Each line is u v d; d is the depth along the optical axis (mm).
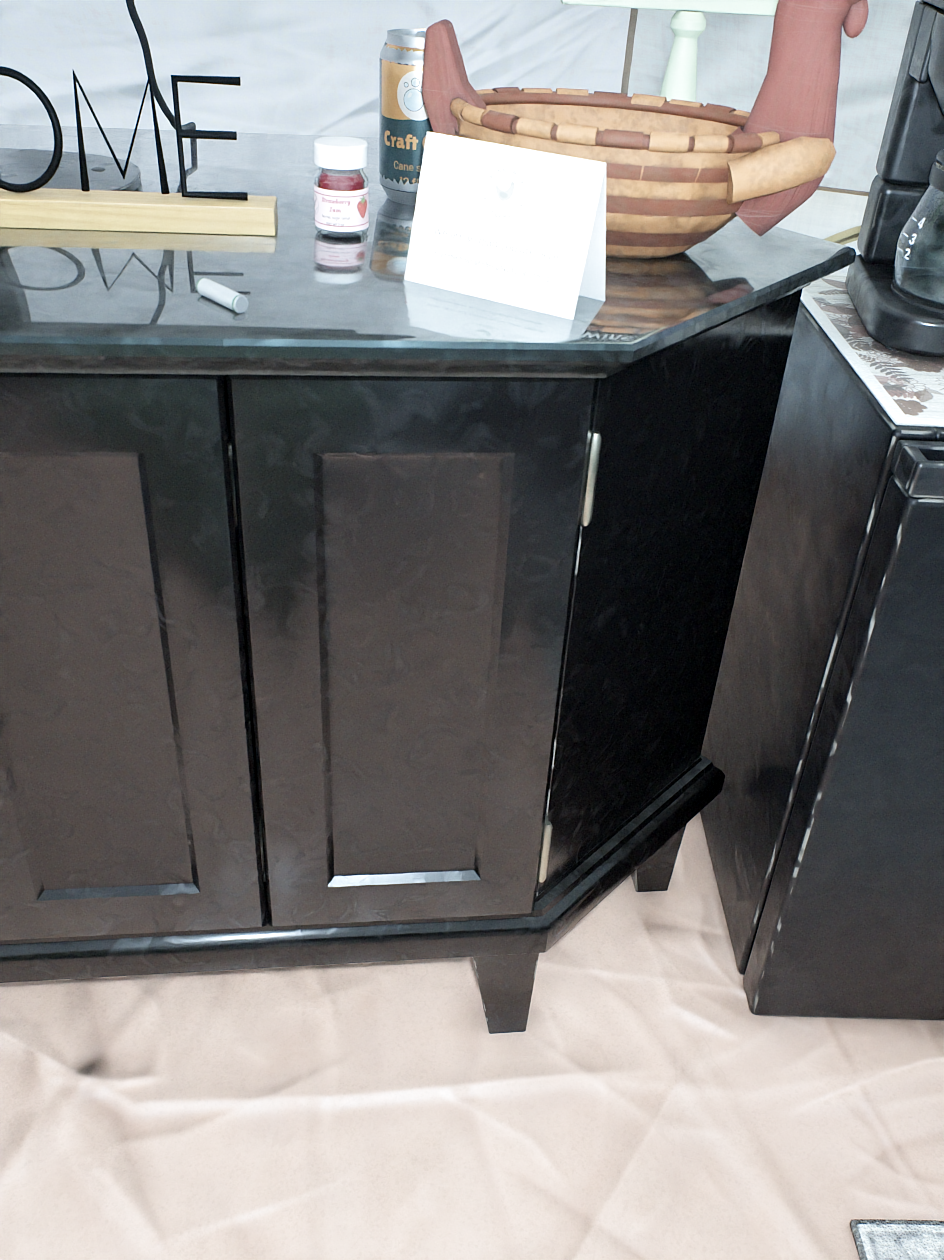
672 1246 957
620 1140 1035
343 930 993
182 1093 1048
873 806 960
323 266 757
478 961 1050
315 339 645
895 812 964
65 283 698
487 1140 1028
